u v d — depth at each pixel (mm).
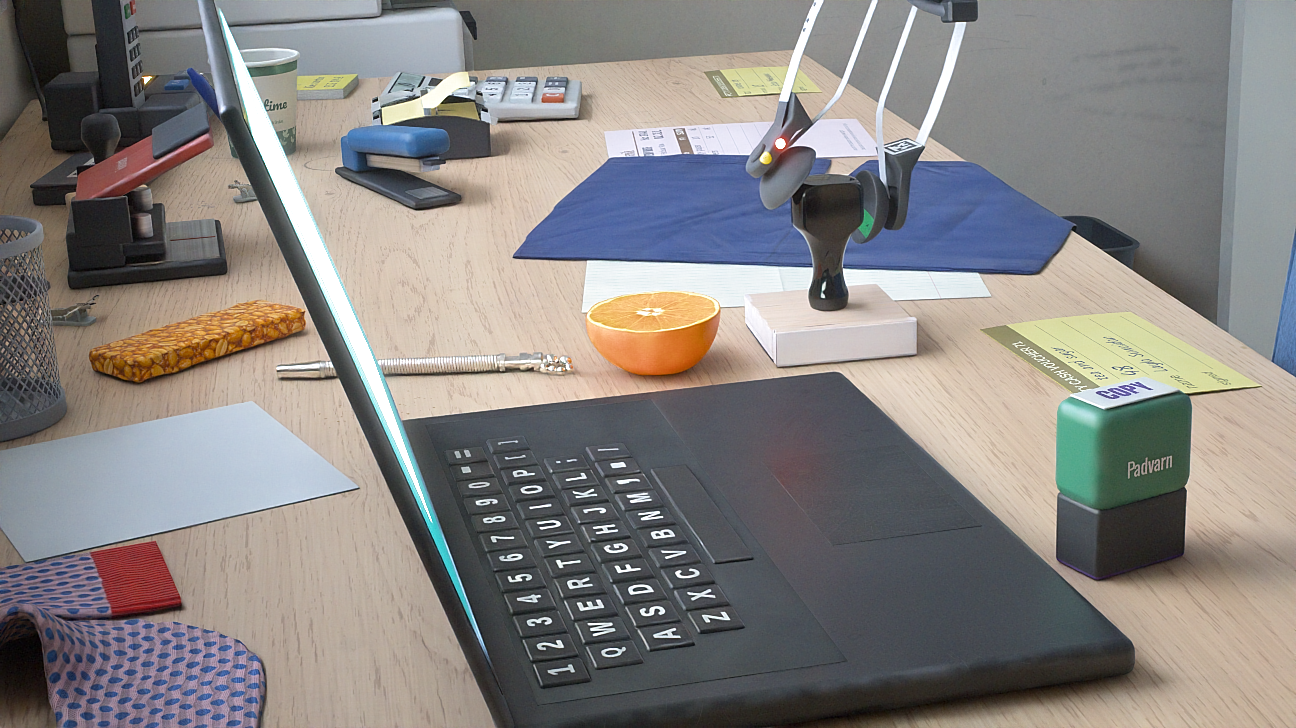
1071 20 3110
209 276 1306
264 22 2014
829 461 897
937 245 1293
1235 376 1032
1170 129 3187
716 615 747
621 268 1280
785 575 783
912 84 3100
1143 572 811
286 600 819
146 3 1989
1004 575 775
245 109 645
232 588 833
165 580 832
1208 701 707
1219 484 897
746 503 855
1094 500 794
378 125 1548
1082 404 795
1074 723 695
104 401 1071
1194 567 814
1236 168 2996
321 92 1896
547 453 922
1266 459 923
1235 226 3023
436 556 648
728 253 1295
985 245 1289
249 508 914
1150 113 3174
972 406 1008
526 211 1440
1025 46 3111
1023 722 697
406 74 1843
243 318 1156
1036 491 897
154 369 1100
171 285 1288
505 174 1559
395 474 637
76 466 976
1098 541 799
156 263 1298
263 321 1153
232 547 874
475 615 760
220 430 1017
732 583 777
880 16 3061
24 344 1177
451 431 955
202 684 740
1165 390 802
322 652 772
